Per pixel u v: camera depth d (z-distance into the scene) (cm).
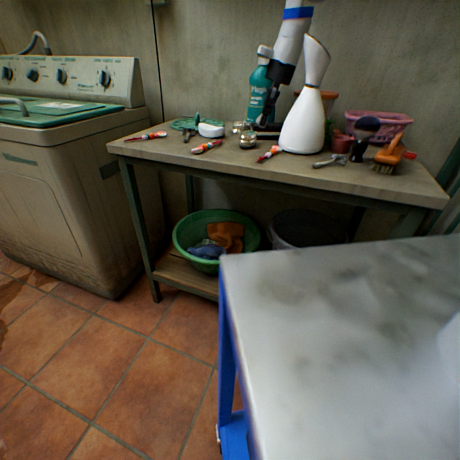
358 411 15.4
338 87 76.5
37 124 61.9
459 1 58.4
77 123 69.8
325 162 53.8
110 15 90.8
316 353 18.4
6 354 90.7
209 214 113.2
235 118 94.2
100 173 82.0
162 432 72.5
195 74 90.9
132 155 65.3
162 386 82.7
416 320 20.9
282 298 22.7
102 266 93.5
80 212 78.3
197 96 95.1
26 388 81.5
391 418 15.1
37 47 110.8
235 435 55.7
